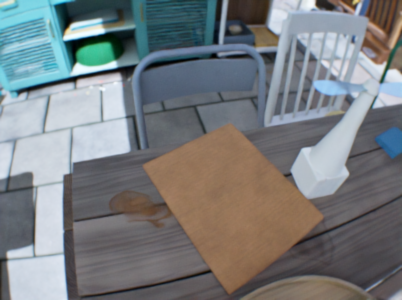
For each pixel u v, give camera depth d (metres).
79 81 1.856
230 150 0.524
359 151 0.540
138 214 0.432
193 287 0.359
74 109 1.658
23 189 1.257
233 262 0.382
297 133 0.566
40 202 1.214
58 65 1.635
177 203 0.445
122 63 1.818
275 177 0.484
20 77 1.596
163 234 0.412
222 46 0.703
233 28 2.130
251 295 0.318
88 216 0.425
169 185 0.468
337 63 2.196
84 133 1.525
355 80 2.038
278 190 0.466
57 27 1.450
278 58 0.805
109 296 0.342
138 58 1.863
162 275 0.369
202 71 0.761
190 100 1.741
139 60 1.831
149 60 0.672
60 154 1.416
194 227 0.418
